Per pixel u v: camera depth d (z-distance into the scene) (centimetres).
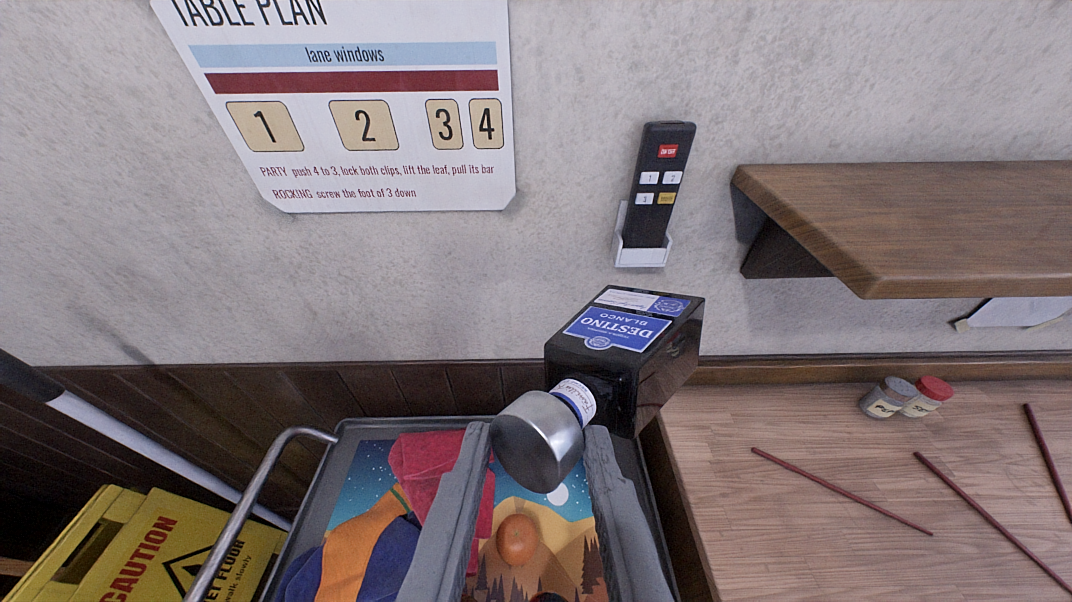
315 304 51.8
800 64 31.7
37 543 109.0
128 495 79.5
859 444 56.3
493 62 30.9
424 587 9.0
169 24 28.7
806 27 29.9
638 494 56.6
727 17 29.3
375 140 35.3
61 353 58.9
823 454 55.2
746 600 41.9
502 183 38.6
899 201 30.3
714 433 58.0
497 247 45.2
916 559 44.8
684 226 43.4
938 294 23.3
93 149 36.0
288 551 50.4
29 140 35.3
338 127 34.4
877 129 35.7
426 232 43.5
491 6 28.2
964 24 29.9
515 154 36.9
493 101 33.0
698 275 49.0
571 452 14.2
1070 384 64.6
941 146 37.0
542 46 30.5
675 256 46.6
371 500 56.2
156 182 38.5
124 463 90.3
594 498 13.0
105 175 37.9
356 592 44.3
